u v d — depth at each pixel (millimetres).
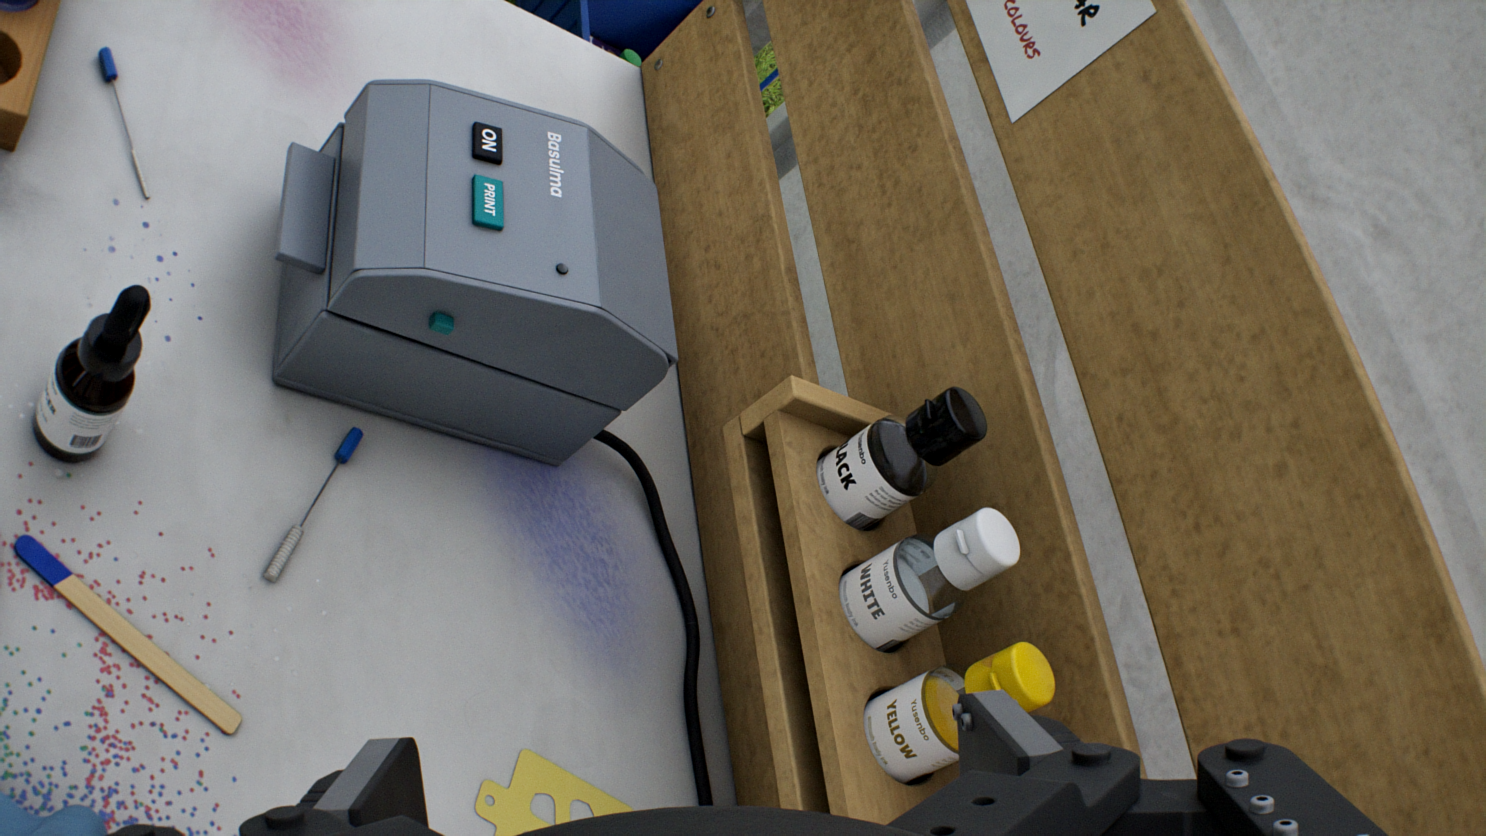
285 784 472
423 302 525
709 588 686
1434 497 610
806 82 738
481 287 524
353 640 526
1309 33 731
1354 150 690
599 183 599
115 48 576
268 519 524
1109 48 567
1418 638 397
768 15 789
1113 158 550
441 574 575
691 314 765
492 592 591
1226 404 478
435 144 551
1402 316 646
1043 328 838
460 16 785
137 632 455
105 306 512
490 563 598
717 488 703
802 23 758
